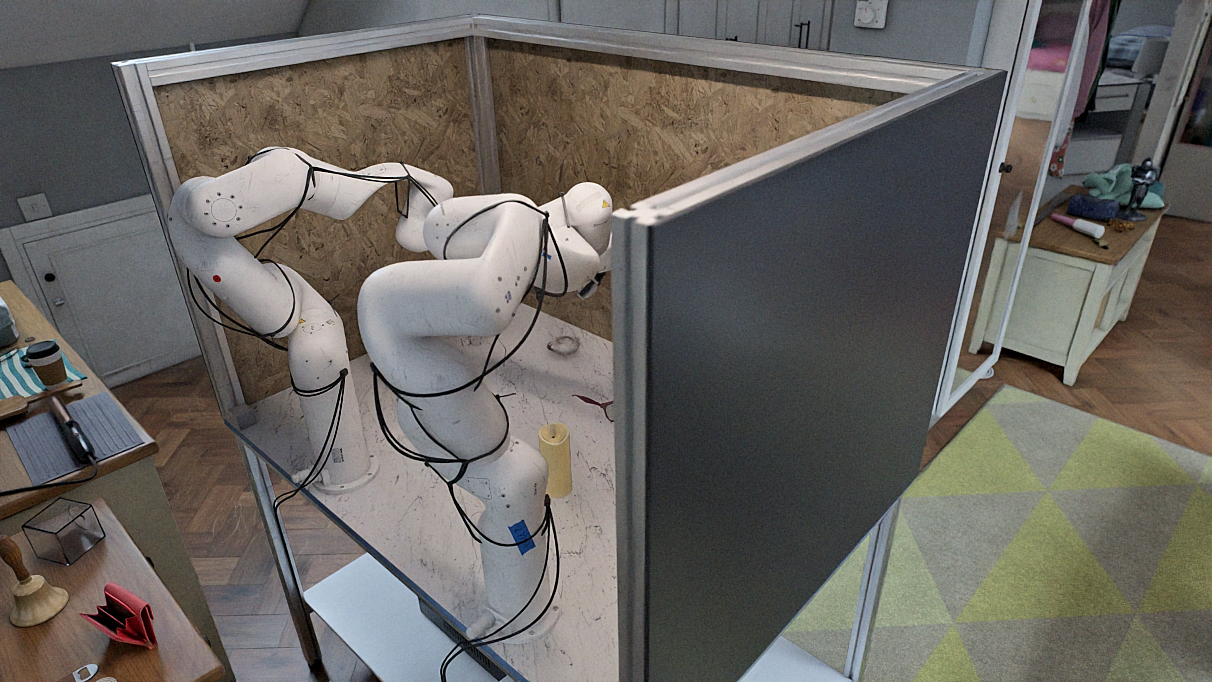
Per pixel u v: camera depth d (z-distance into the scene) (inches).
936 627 82.56
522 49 68.46
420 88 69.24
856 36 87.57
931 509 98.40
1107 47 137.34
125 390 127.47
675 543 31.49
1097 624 82.45
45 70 108.19
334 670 79.78
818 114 51.68
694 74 57.17
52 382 70.90
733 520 35.01
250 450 66.36
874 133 32.96
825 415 39.27
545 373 70.31
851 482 45.87
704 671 38.27
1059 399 119.53
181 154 56.45
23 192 110.95
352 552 94.34
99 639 48.93
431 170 72.89
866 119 34.71
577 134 67.73
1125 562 89.96
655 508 29.32
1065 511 97.57
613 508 54.48
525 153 73.37
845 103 50.12
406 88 68.21
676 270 25.27
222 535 97.38
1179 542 92.53
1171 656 78.83
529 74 69.03
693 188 26.69
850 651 66.05
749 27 161.19
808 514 42.13
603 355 72.89
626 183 65.92
